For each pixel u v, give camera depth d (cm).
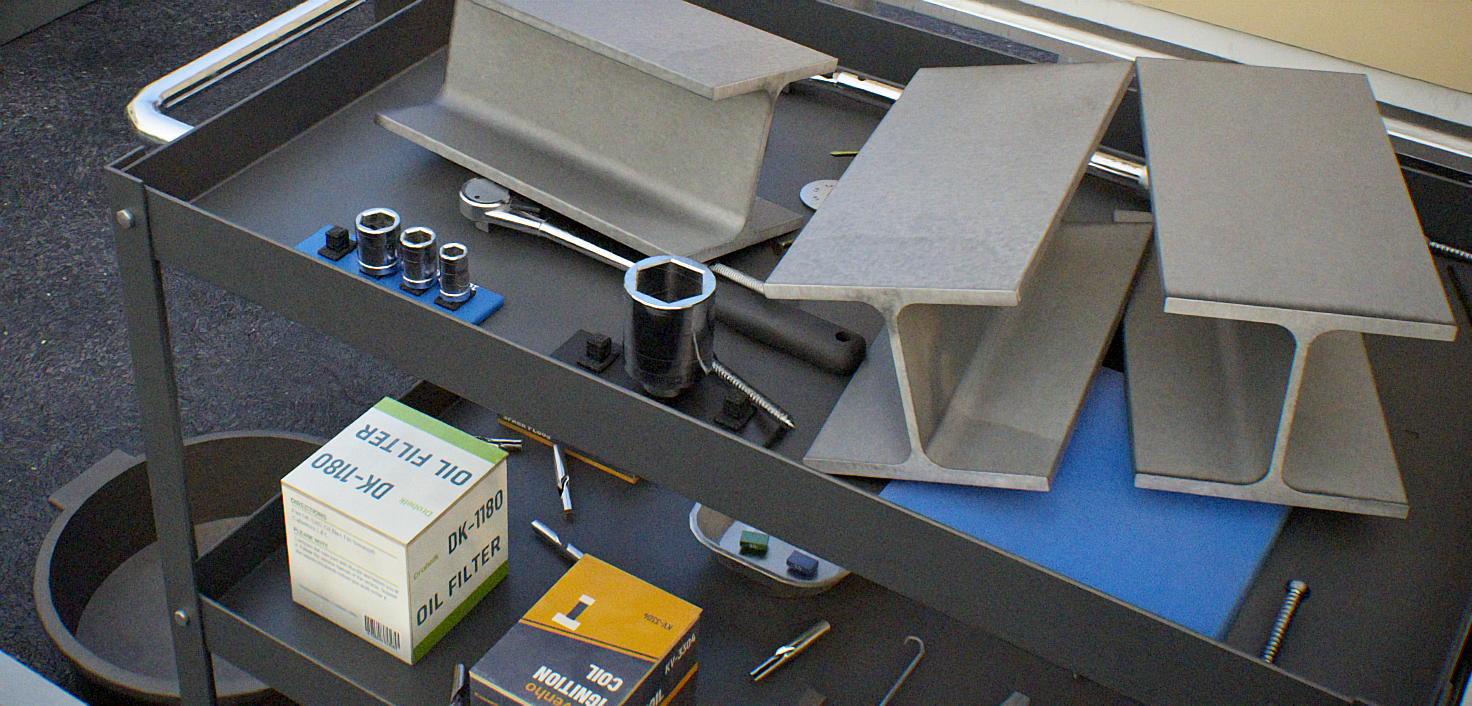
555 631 116.9
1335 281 82.1
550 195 105.7
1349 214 86.9
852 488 82.7
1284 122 94.8
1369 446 87.5
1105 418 91.9
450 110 116.3
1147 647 76.8
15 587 194.8
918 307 86.5
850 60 125.9
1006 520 86.7
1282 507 87.0
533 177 107.8
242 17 309.9
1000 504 87.6
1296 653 80.3
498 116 114.9
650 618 117.8
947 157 93.7
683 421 87.2
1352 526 87.2
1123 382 95.0
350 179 113.9
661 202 107.0
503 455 123.0
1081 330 94.5
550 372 91.1
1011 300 80.7
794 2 126.6
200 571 123.6
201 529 201.7
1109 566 84.1
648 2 110.4
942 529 80.6
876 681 120.0
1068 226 104.5
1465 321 101.4
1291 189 89.0
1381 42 111.8
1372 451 87.1
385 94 123.2
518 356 92.0
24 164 268.8
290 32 123.6
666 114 106.5
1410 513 88.0
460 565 122.3
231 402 221.5
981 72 102.2
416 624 119.7
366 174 114.4
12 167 268.0
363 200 111.8
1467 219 105.8
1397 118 114.8
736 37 106.4
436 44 128.2
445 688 119.4
